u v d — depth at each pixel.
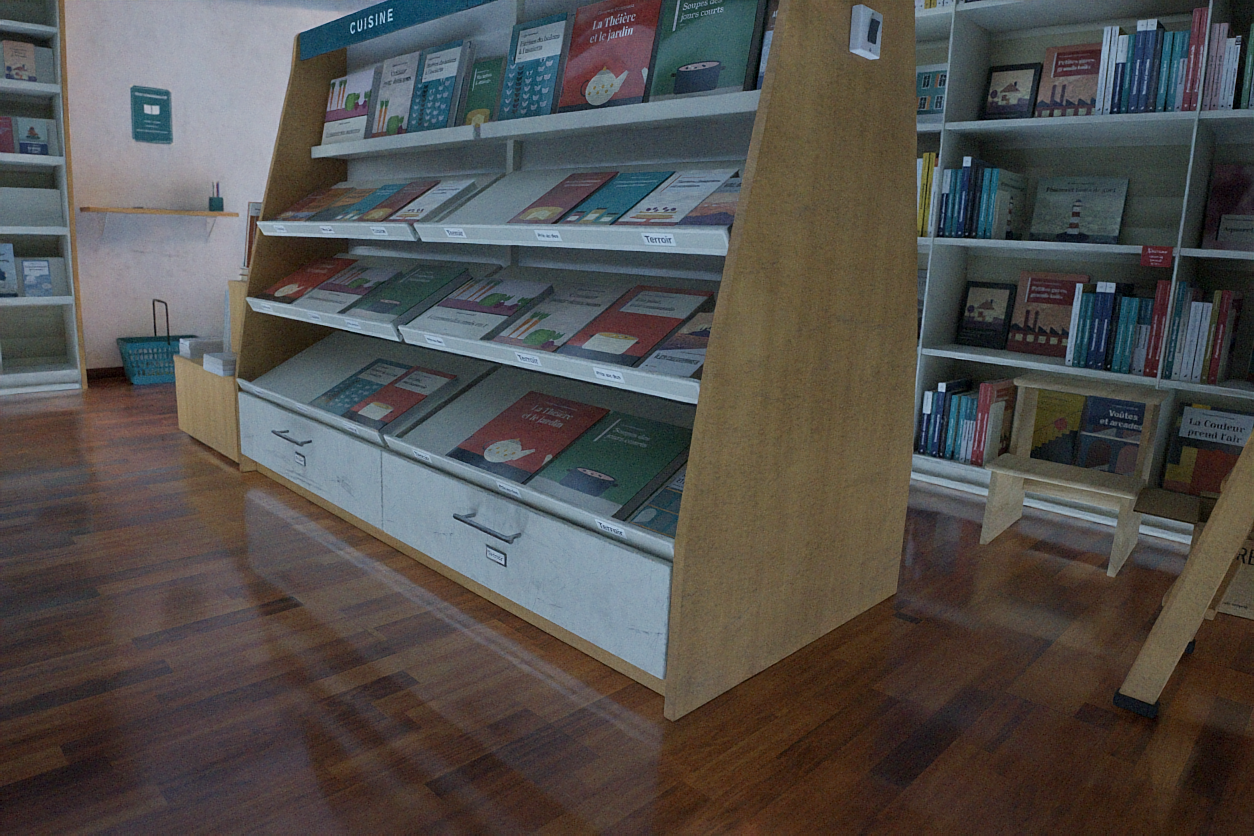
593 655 1.629
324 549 2.123
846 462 1.703
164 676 1.468
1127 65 2.413
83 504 2.357
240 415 2.707
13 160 3.668
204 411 2.969
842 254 1.551
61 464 2.742
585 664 1.605
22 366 4.047
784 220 1.396
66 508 2.315
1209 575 1.380
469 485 1.783
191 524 2.248
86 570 1.902
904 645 1.737
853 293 1.605
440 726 1.371
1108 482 2.192
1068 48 2.779
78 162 4.092
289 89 2.647
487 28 2.208
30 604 1.709
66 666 1.475
